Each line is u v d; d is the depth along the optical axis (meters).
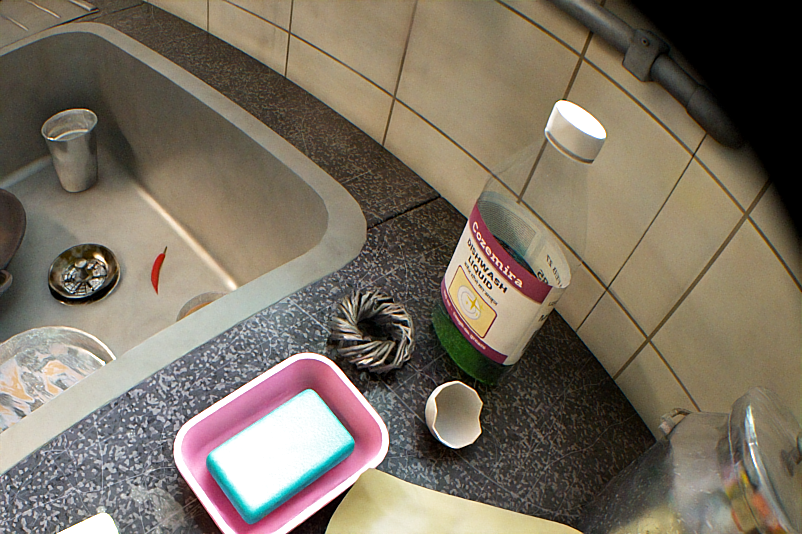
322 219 0.460
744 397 0.202
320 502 0.335
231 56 0.536
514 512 0.352
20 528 0.359
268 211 0.528
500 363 0.364
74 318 0.649
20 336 0.617
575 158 0.220
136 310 0.651
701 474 0.230
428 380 0.394
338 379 0.363
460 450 0.378
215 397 0.387
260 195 0.522
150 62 0.529
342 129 0.488
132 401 0.386
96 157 0.688
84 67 0.621
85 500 0.365
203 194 0.606
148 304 0.654
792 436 0.188
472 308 0.347
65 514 0.362
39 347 0.634
